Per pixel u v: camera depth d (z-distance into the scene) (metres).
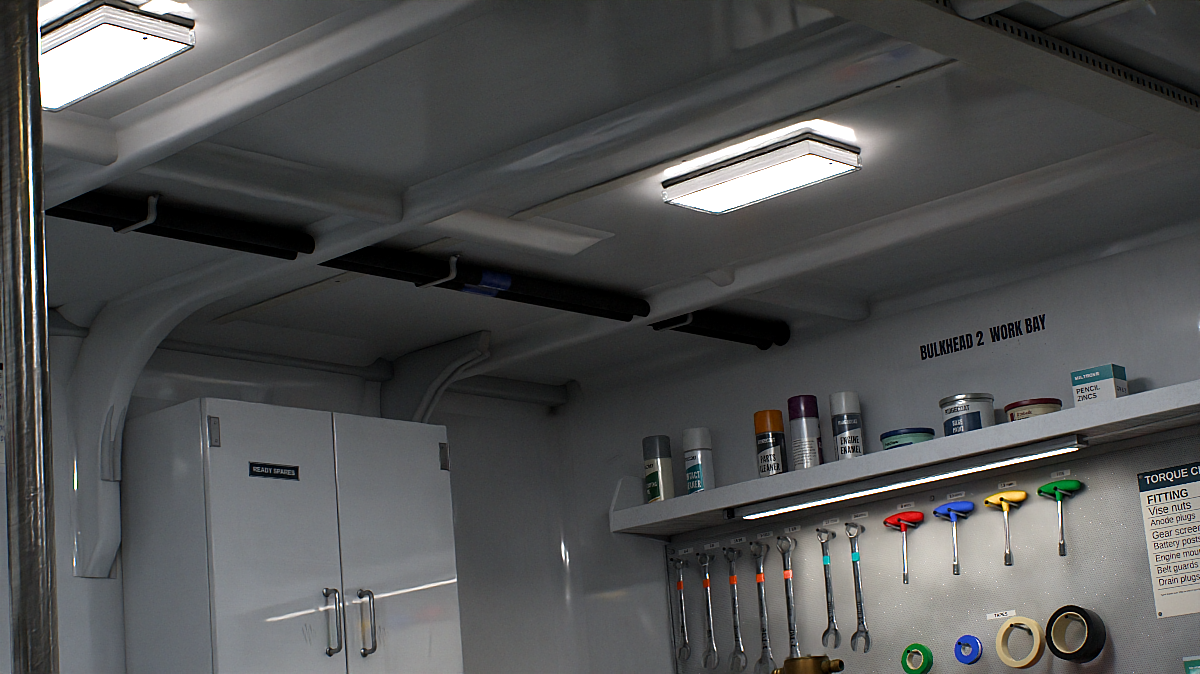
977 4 3.277
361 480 4.759
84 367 4.609
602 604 5.505
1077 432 4.490
